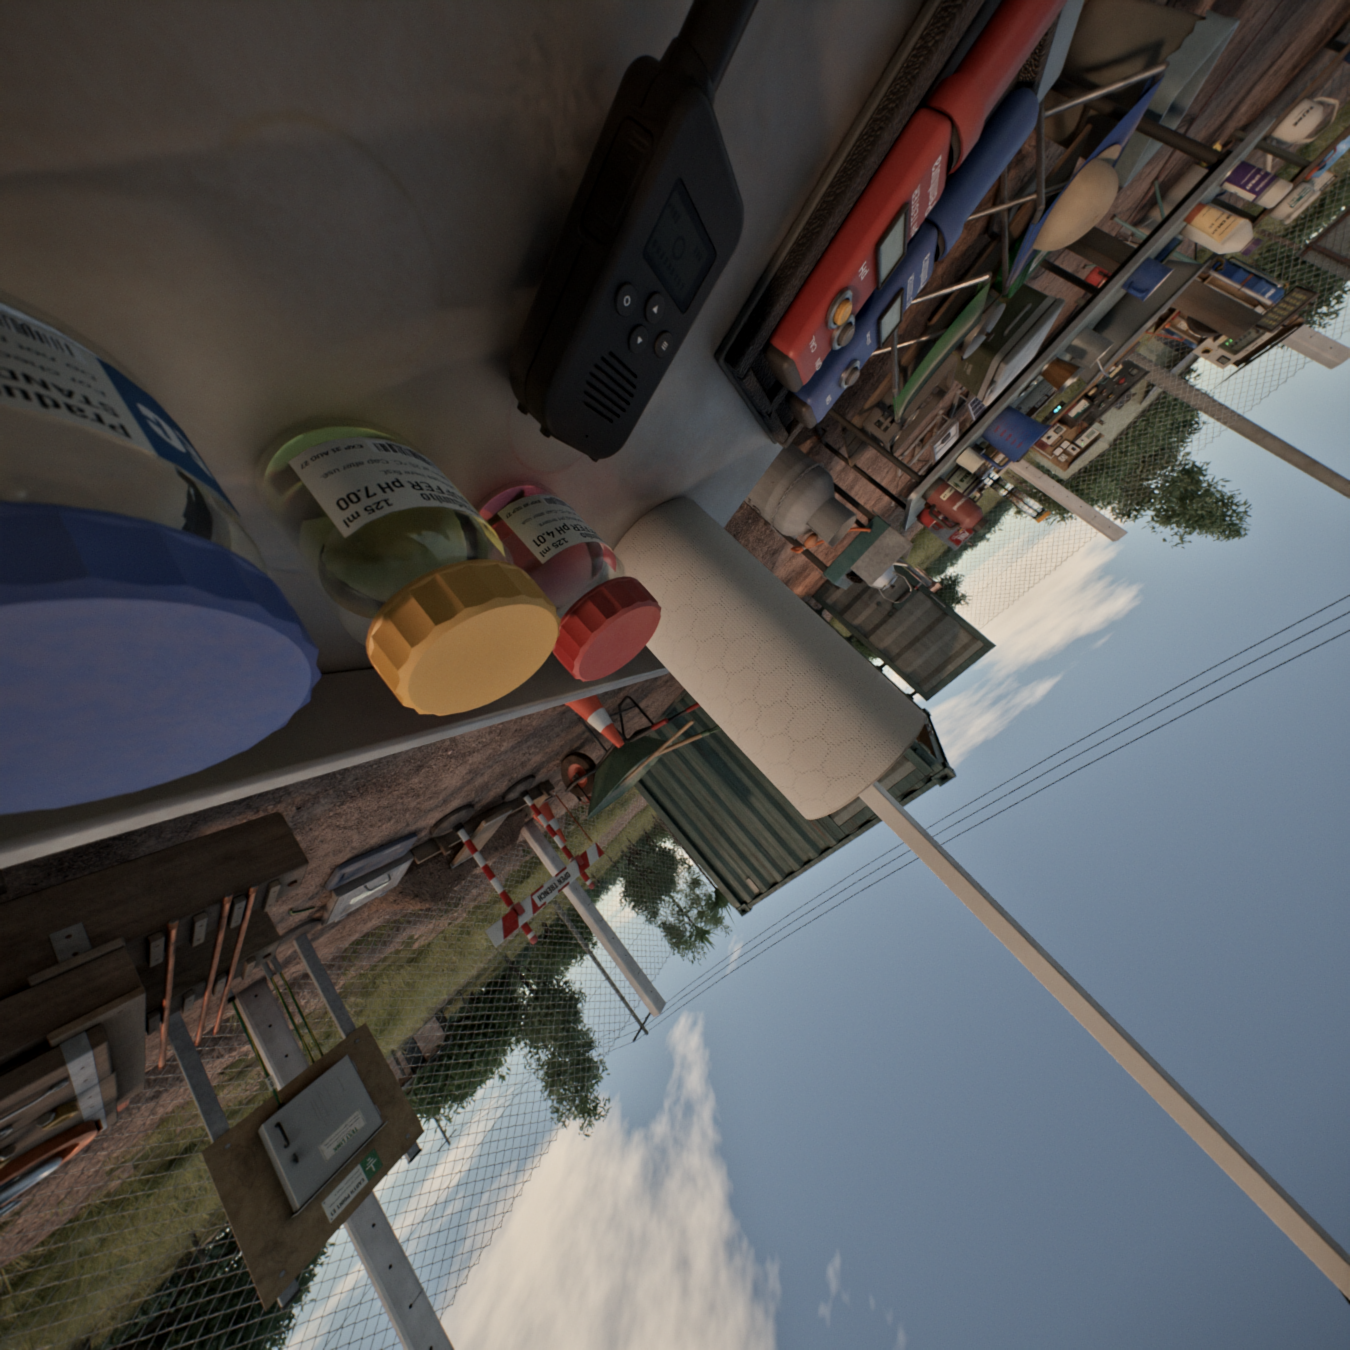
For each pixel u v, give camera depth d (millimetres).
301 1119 1724
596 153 113
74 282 82
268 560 142
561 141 116
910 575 5533
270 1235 1584
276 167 88
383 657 107
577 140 118
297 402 117
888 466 3660
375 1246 2004
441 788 2156
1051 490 4831
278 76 81
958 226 223
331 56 83
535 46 100
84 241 80
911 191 182
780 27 131
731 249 139
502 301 134
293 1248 1594
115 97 72
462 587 107
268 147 86
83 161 74
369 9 82
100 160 75
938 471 1516
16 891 964
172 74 74
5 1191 796
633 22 108
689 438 251
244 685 76
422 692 114
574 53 105
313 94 85
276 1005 2334
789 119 154
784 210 181
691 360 207
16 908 767
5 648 51
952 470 1699
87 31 67
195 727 76
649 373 154
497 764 2449
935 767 3595
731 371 221
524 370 136
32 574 50
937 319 1549
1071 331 1299
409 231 108
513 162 112
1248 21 2092
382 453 122
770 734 252
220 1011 1344
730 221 132
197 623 64
